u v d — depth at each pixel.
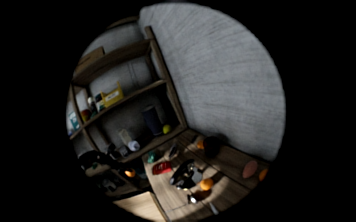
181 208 0.158
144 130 0.861
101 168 0.421
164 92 0.850
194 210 0.137
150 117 0.661
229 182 0.198
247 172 0.162
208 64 0.297
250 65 0.151
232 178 0.207
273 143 0.134
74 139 0.401
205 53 0.275
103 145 0.643
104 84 0.593
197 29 0.217
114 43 0.518
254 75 0.156
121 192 0.496
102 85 0.583
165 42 0.429
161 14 0.261
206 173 0.294
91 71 0.357
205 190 0.214
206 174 0.289
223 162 0.307
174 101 0.633
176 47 0.385
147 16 0.354
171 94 0.614
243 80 0.203
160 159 0.475
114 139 0.711
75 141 0.409
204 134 0.569
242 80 0.206
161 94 0.850
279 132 0.109
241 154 0.287
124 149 0.542
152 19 0.348
